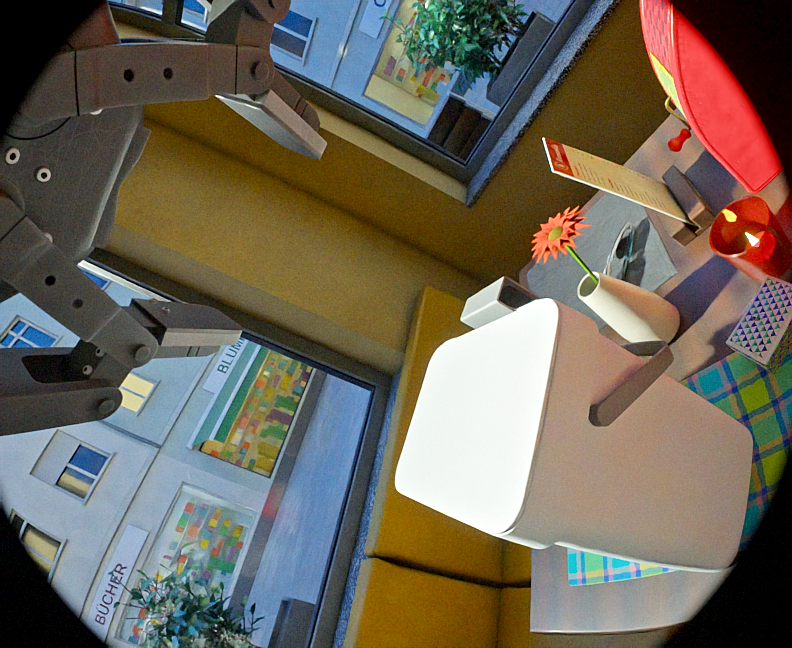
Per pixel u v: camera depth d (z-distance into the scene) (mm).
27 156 60
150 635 2323
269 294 1222
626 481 217
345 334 1299
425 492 290
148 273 1250
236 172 1488
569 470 199
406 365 1220
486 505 213
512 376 246
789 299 269
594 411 213
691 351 386
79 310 79
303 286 1296
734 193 395
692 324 398
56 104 55
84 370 99
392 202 1554
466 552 887
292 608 2290
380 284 1463
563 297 665
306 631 2240
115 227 1131
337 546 1024
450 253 1685
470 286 1702
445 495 260
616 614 328
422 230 1625
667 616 277
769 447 264
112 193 80
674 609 275
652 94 1052
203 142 1506
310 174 1532
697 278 413
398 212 1583
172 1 1227
